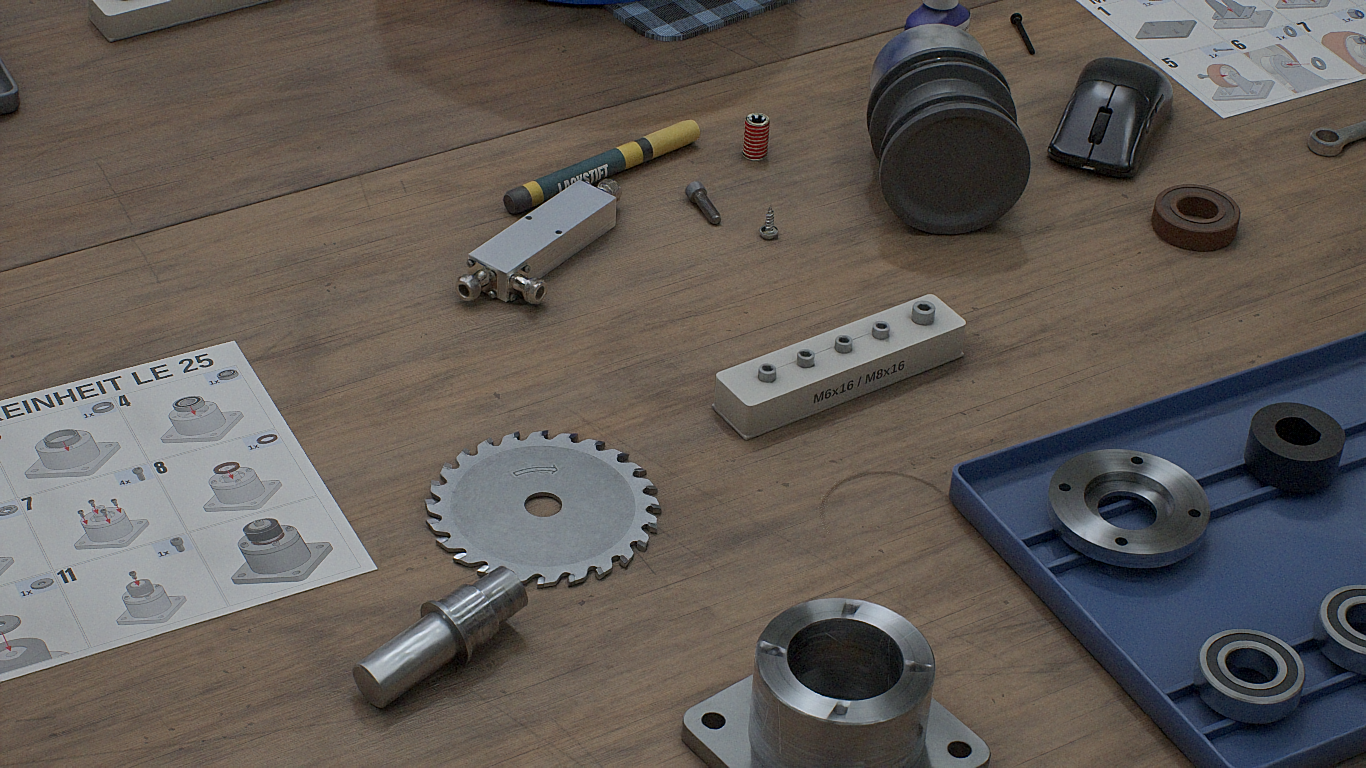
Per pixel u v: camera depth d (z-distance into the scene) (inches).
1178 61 70.79
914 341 59.02
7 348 58.81
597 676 51.65
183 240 62.32
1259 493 56.28
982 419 58.49
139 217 62.96
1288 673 51.21
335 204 63.77
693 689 51.50
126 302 60.33
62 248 61.84
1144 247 63.97
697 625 52.91
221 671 51.28
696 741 49.92
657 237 63.34
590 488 55.83
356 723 50.36
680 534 55.02
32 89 67.09
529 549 54.24
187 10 69.74
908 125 62.01
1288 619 53.65
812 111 68.04
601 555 54.20
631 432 57.55
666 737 50.46
